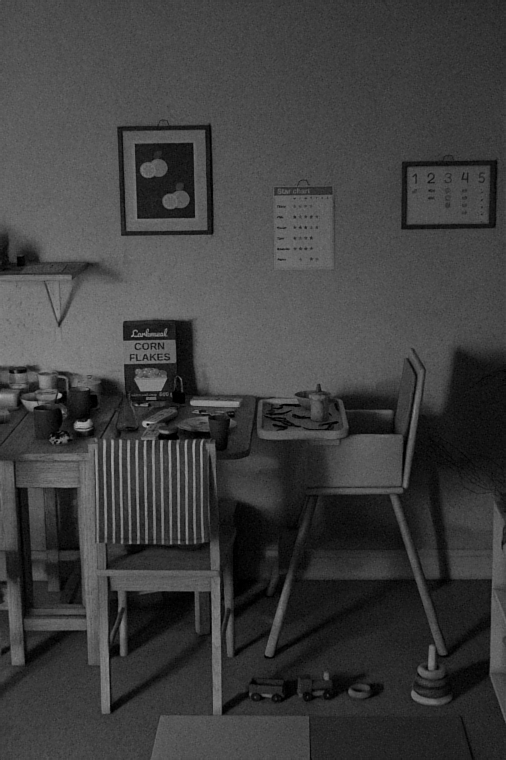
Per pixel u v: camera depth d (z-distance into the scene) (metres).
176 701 4.022
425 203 4.690
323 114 4.642
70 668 4.267
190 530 3.778
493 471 4.903
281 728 3.830
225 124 4.662
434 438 4.884
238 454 4.073
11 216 4.759
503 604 3.849
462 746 3.707
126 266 4.784
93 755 3.701
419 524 4.958
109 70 4.635
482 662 4.260
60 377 4.779
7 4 4.598
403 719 3.872
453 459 4.899
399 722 3.854
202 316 4.814
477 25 4.559
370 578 4.996
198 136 4.666
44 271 4.531
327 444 4.245
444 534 4.963
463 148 4.651
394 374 4.836
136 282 4.795
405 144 4.655
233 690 4.090
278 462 4.924
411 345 4.811
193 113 4.657
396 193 4.693
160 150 4.681
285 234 4.734
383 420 4.585
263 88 4.630
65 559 4.915
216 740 3.765
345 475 4.282
